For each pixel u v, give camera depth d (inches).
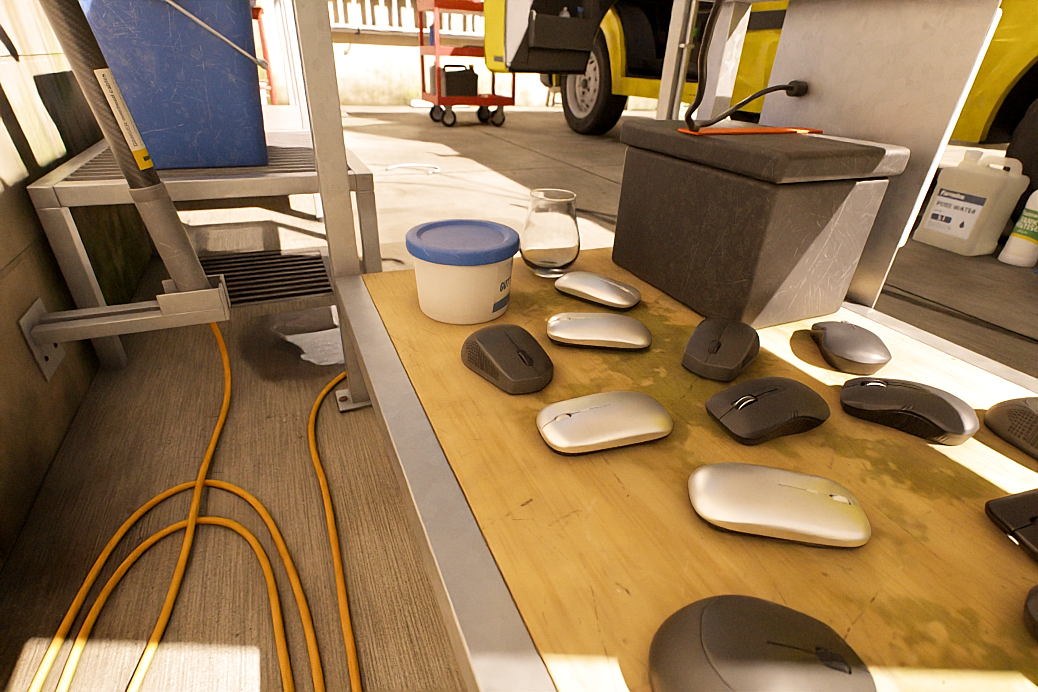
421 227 23.54
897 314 46.85
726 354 19.65
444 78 147.95
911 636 11.08
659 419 16.19
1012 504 13.61
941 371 21.10
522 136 142.49
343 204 25.75
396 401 17.78
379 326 22.57
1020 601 11.93
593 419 15.77
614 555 12.59
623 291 24.92
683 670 9.31
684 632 9.81
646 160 26.32
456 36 203.71
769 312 23.21
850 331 21.11
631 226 28.40
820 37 26.57
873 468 15.75
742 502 13.08
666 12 147.86
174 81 30.77
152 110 31.07
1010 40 61.29
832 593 11.92
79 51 22.39
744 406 16.89
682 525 13.50
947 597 11.94
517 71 111.01
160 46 29.70
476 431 16.53
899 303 49.12
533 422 17.06
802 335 23.46
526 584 11.80
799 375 20.37
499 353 18.56
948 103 22.09
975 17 20.78
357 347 21.37
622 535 13.13
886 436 17.16
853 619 11.37
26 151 29.63
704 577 12.15
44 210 28.60
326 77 22.96
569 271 29.37
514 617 11.09
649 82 119.96
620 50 126.93
